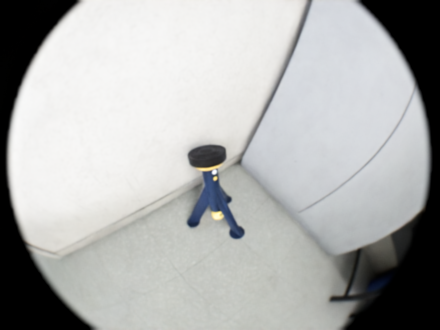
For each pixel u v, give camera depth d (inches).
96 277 6.64
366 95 6.21
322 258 16.51
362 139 8.71
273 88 17.39
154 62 5.51
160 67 6.04
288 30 8.51
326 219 16.05
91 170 6.69
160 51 5.16
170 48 5.39
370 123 7.08
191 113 10.99
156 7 2.54
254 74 12.23
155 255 13.81
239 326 6.88
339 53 6.34
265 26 7.09
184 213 19.82
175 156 13.83
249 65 10.66
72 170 5.09
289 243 19.15
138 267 11.51
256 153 24.28
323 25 5.23
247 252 17.26
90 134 5.30
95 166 6.86
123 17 1.98
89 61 2.56
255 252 17.41
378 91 4.43
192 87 8.93
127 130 7.54
